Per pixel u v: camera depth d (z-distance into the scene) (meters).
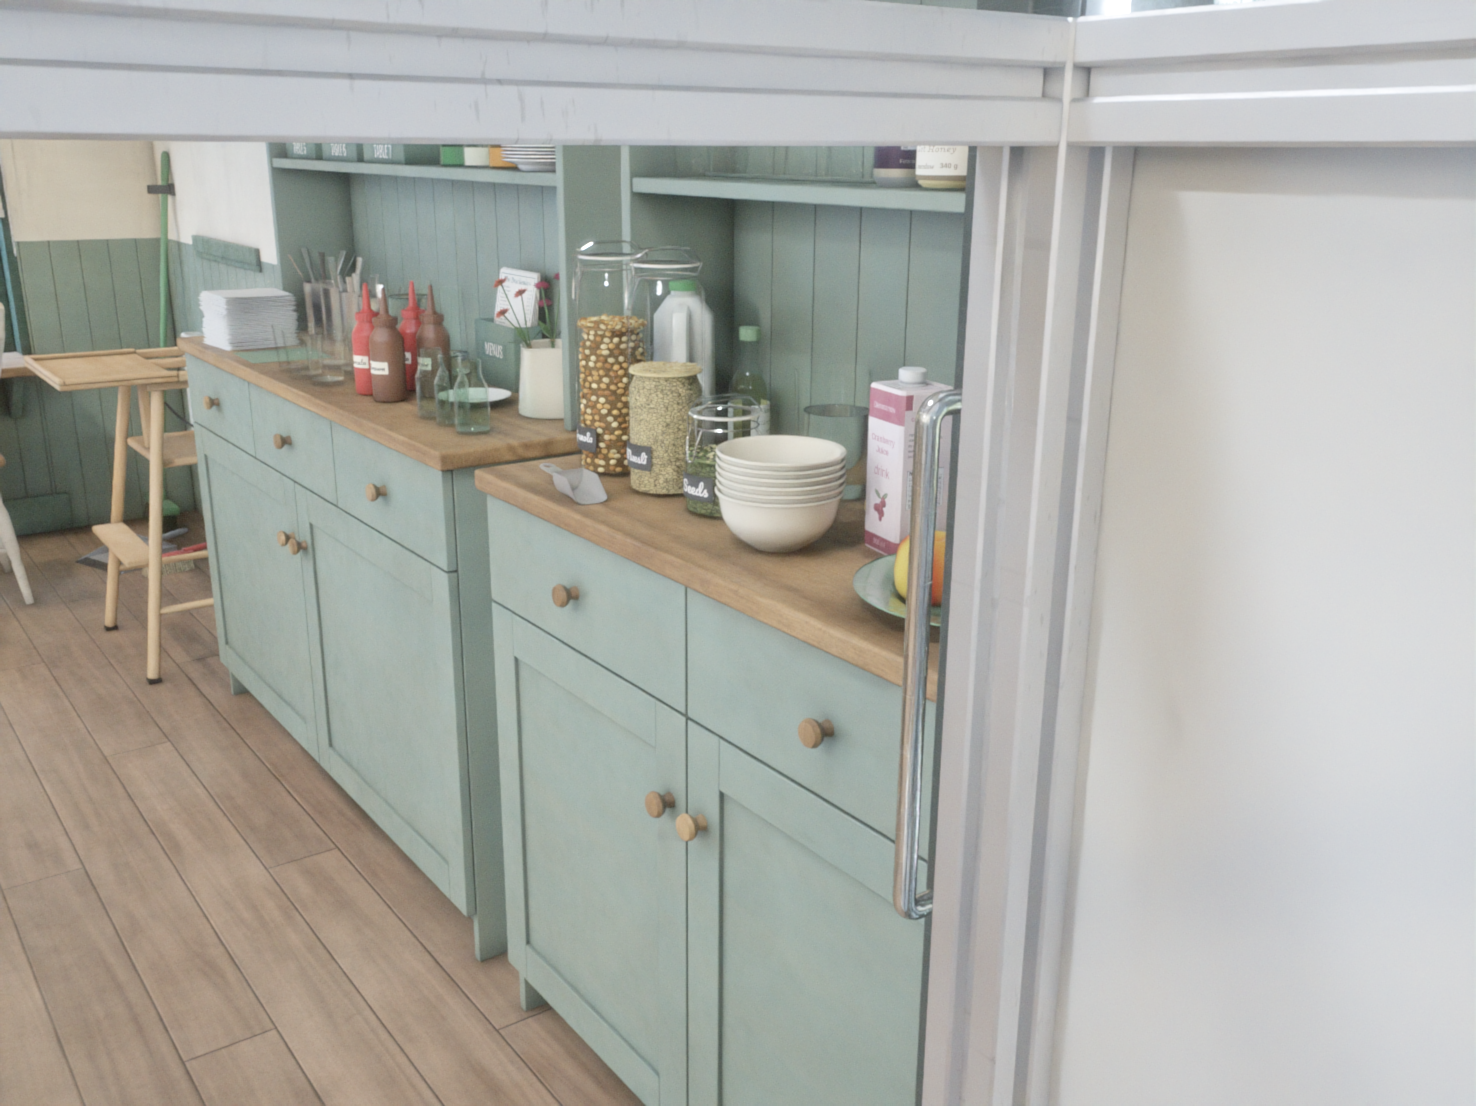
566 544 1.755
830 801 1.376
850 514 1.706
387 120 0.315
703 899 1.620
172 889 2.536
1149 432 0.494
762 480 1.478
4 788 2.925
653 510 1.718
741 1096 1.638
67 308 4.673
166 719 3.270
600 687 1.745
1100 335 0.491
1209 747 0.497
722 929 1.608
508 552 1.904
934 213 1.688
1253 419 0.460
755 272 2.007
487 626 2.162
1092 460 0.506
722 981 1.629
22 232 4.540
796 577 1.459
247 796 2.891
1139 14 0.424
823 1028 1.468
